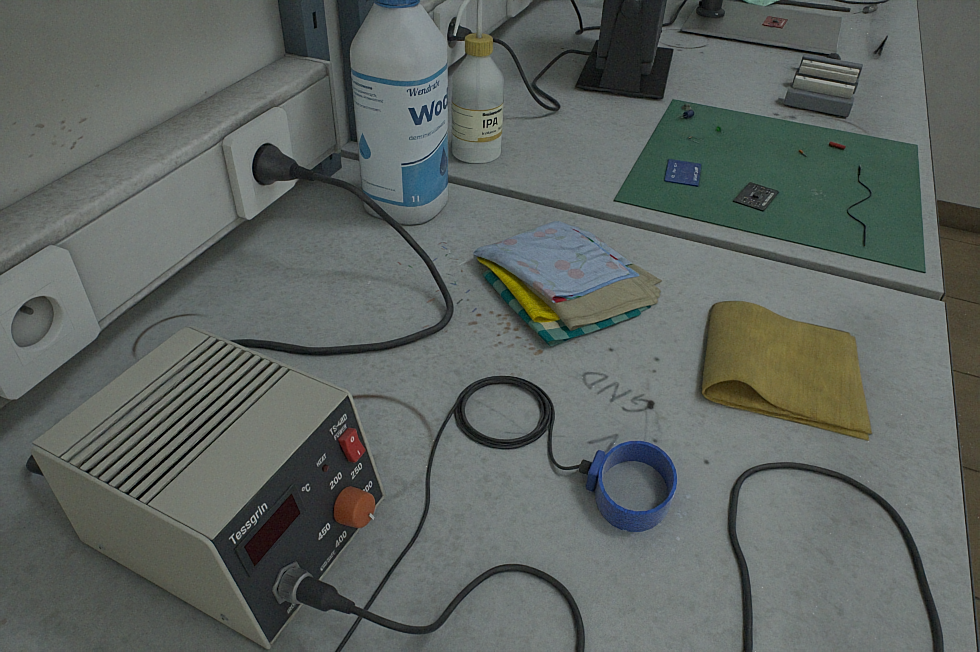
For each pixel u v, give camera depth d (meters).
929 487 0.539
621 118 1.018
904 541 0.503
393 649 0.435
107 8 0.567
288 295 0.692
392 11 0.671
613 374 0.622
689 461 0.552
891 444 0.571
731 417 0.588
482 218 0.807
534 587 0.468
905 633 0.452
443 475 0.535
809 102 1.046
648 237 0.787
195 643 0.434
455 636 0.442
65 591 0.457
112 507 0.409
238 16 0.700
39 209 0.525
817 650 0.442
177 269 0.636
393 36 0.674
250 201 0.684
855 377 0.620
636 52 1.033
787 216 0.825
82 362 0.614
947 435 0.580
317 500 0.446
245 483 0.402
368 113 0.720
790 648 0.443
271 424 0.435
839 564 0.488
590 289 0.688
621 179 0.884
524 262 0.703
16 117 0.523
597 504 0.517
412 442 0.558
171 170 0.598
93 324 0.551
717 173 0.899
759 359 0.616
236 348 0.488
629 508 0.517
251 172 0.674
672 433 0.573
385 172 0.755
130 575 0.467
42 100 0.538
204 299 0.683
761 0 1.442
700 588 0.471
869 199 0.860
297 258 0.738
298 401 0.450
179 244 0.625
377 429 0.567
